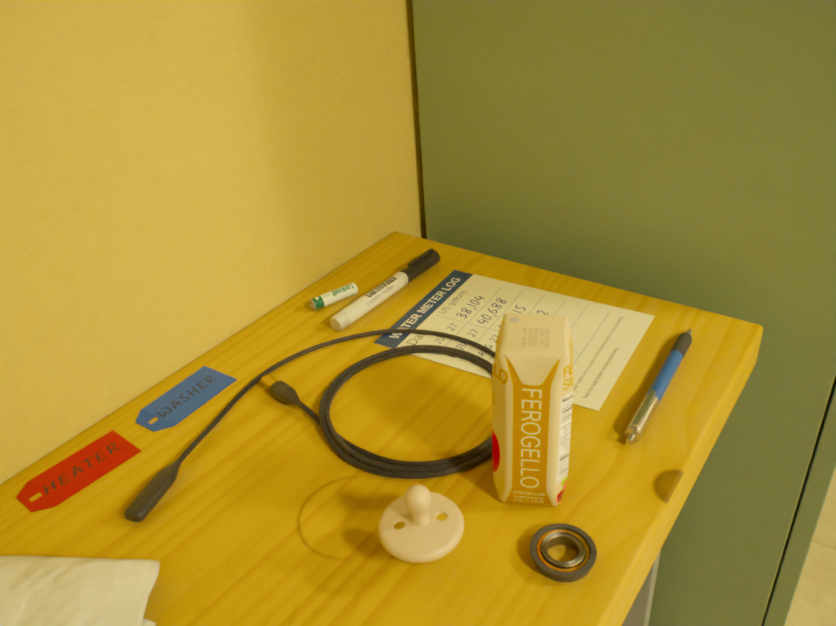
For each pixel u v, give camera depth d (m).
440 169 0.721
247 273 0.587
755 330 0.546
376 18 0.634
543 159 0.648
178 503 0.430
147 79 0.469
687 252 0.608
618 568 0.372
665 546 0.779
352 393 0.510
